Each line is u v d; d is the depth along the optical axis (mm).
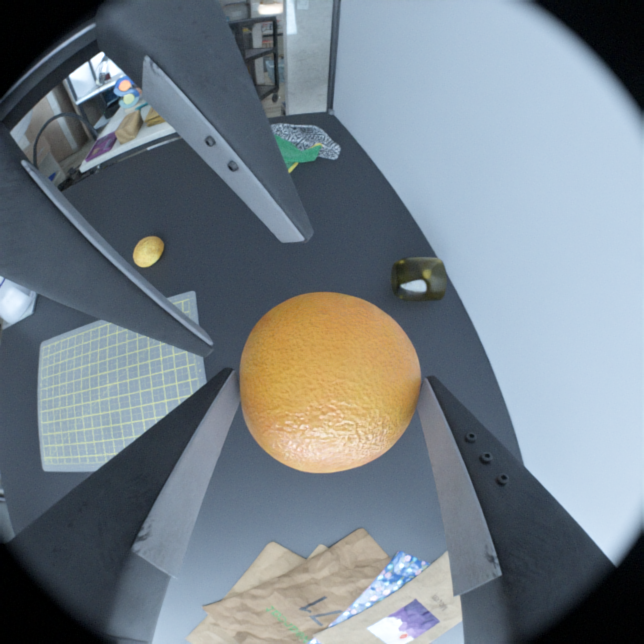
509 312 370
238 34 1243
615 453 169
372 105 554
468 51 223
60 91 1374
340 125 759
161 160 676
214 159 71
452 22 204
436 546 310
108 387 394
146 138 747
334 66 628
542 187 240
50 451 324
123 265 57
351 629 238
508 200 307
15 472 279
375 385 79
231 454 370
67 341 423
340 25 479
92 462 333
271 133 66
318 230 548
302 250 525
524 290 328
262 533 321
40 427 339
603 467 185
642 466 117
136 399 391
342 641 224
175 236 538
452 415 77
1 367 377
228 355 434
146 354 424
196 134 63
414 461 373
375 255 527
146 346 430
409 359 91
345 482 360
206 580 274
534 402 336
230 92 55
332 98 747
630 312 157
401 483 359
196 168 645
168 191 605
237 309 469
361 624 243
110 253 53
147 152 707
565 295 254
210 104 53
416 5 231
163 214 568
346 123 737
